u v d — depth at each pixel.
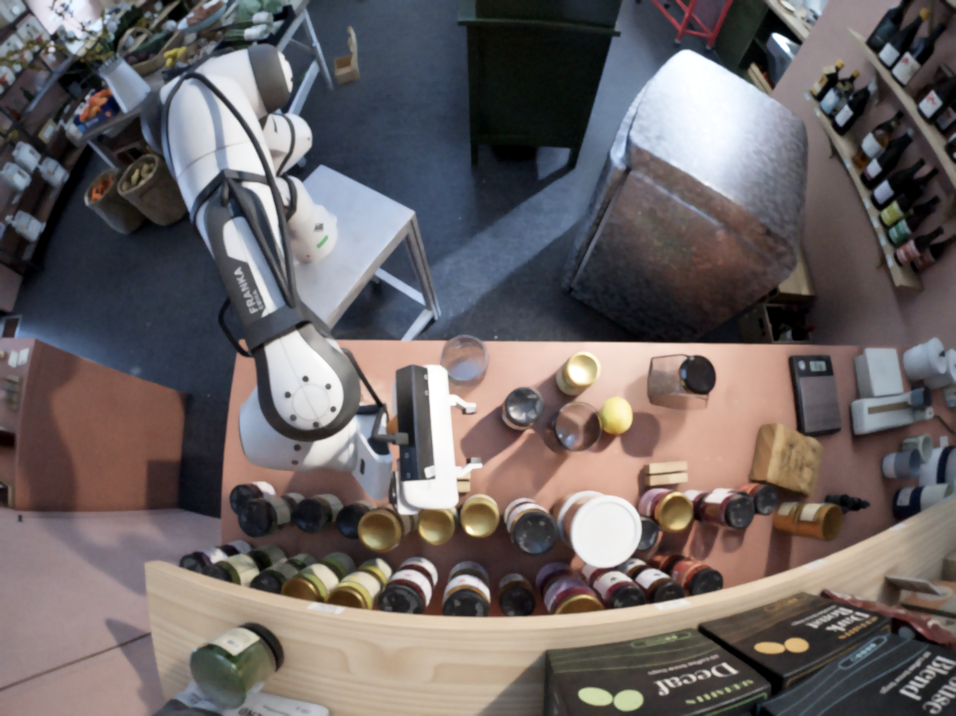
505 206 1.966
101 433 1.061
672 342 1.573
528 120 1.743
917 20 0.485
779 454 0.619
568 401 0.713
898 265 0.843
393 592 0.458
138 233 1.984
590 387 0.721
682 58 1.042
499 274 1.845
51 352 0.827
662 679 0.198
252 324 0.304
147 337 1.755
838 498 0.591
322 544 0.631
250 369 0.731
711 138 0.909
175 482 1.495
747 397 0.711
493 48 1.346
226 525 0.633
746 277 1.002
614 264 1.375
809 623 0.205
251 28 1.339
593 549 0.463
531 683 0.265
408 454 0.384
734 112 0.958
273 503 0.529
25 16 0.959
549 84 1.520
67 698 0.153
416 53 2.429
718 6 2.177
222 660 0.198
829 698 0.110
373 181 2.027
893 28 0.555
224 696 0.186
